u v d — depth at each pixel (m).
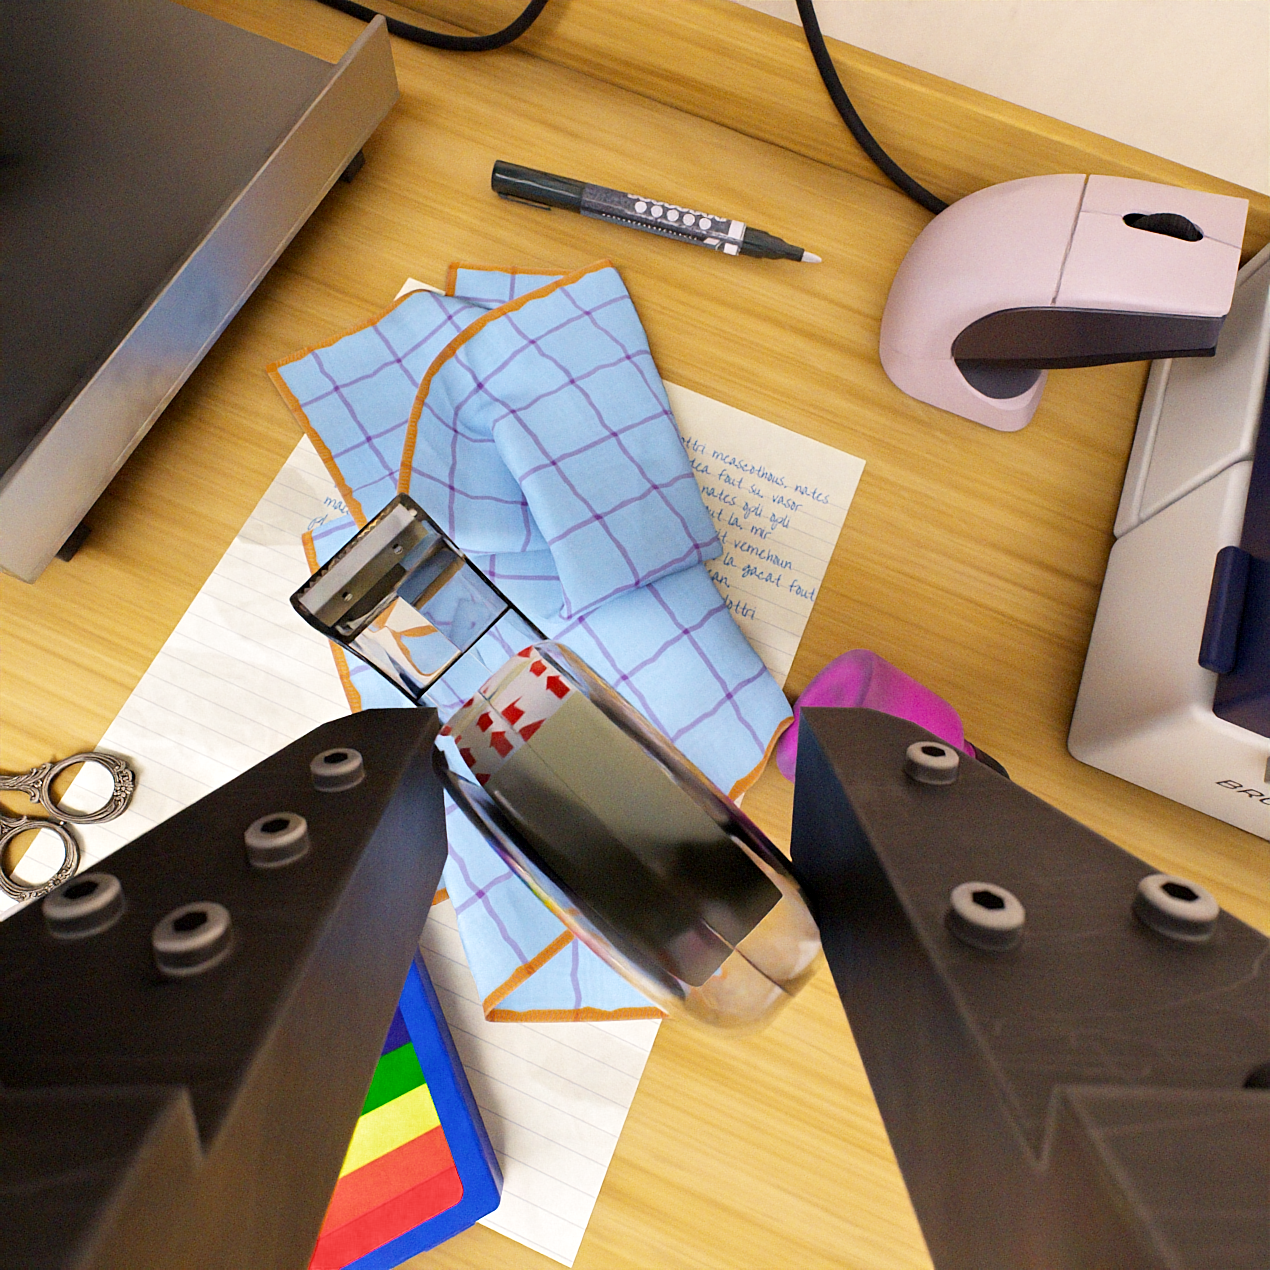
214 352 0.334
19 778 0.270
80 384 0.255
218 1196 0.054
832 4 0.360
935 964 0.069
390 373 0.335
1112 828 0.294
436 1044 0.239
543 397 0.310
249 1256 0.058
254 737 0.283
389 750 0.107
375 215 0.364
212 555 0.305
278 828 0.084
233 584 0.301
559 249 0.365
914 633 0.314
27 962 0.070
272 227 0.307
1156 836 0.294
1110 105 0.351
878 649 0.311
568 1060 0.256
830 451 0.339
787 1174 0.251
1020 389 0.337
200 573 0.302
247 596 0.300
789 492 0.331
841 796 0.097
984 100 0.345
